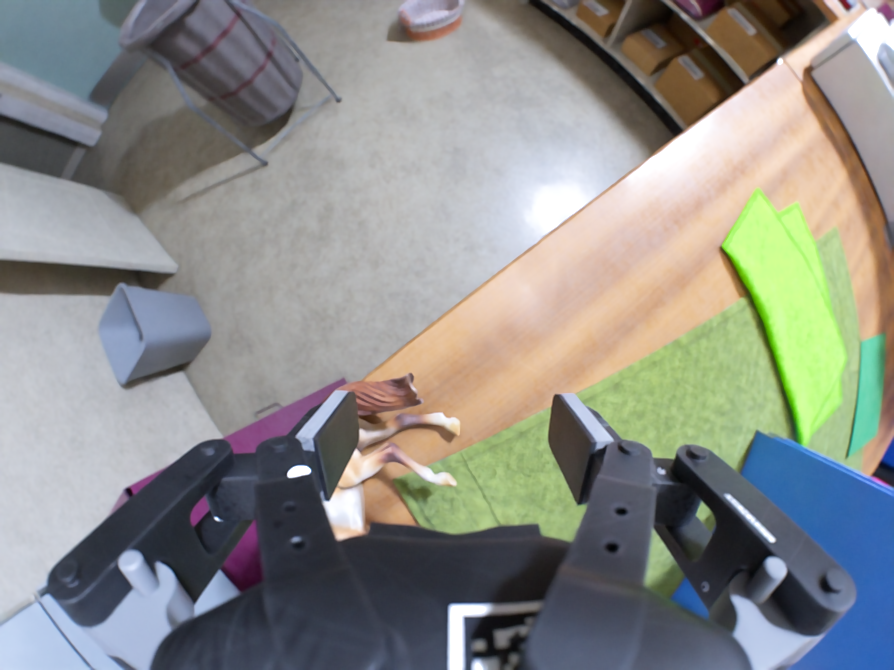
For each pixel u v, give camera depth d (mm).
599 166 1084
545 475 251
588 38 982
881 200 174
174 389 1199
